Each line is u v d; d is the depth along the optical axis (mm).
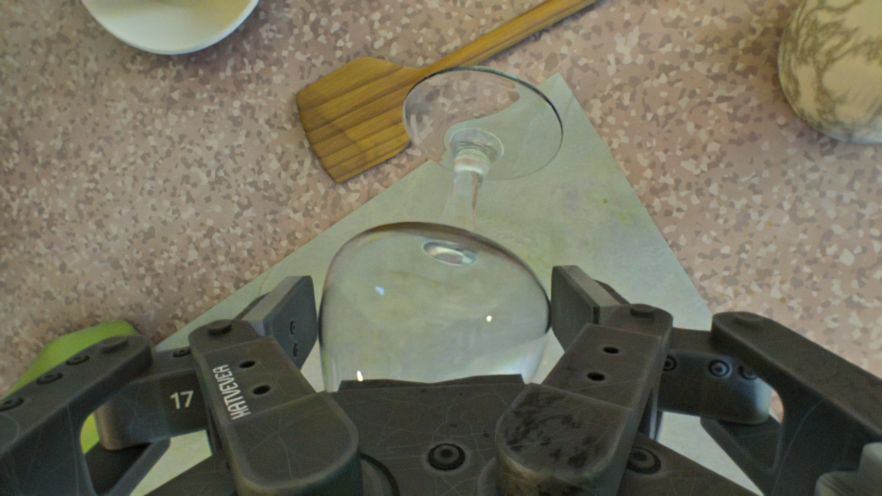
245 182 257
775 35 210
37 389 75
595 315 104
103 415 86
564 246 233
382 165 244
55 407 69
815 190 214
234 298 264
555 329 138
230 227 261
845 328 218
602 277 232
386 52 237
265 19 245
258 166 254
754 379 86
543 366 241
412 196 242
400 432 62
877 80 161
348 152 240
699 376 89
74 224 276
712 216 222
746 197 219
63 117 270
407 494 51
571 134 227
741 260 222
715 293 225
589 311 106
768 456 81
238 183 257
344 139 239
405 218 244
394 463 56
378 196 245
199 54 253
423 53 234
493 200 236
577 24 222
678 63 217
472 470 54
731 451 86
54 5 263
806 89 195
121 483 81
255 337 91
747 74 213
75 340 236
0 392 298
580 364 66
